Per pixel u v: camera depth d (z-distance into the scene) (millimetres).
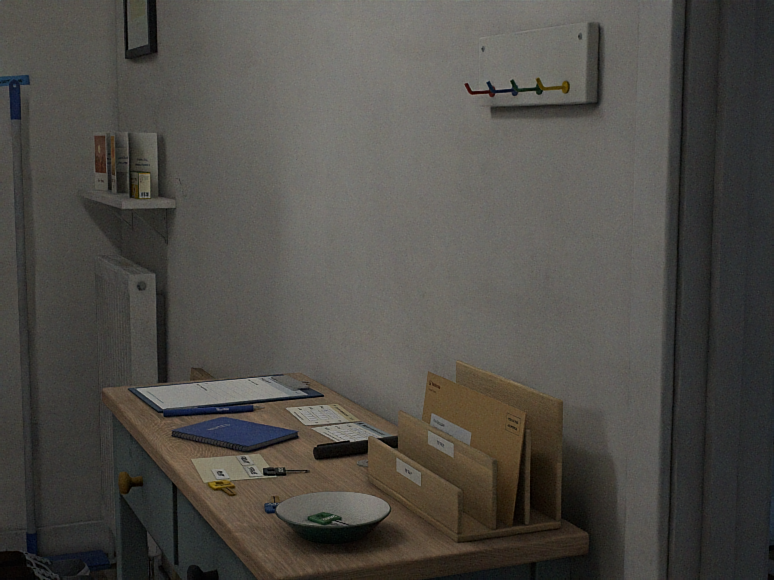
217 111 2382
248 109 2189
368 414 1637
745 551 1102
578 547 1154
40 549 3364
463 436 1249
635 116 1092
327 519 1159
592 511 1191
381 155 1635
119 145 3023
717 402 1054
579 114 1177
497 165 1335
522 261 1295
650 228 1055
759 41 1041
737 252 1043
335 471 1364
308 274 1932
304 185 1929
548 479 1175
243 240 2260
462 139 1411
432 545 1122
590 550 1198
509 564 1128
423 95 1503
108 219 3344
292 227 1994
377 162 1649
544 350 1261
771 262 1074
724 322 1047
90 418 3390
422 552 1103
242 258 2272
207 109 2450
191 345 2673
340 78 1761
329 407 1673
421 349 1546
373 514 1164
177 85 2673
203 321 2565
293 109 1960
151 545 2817
